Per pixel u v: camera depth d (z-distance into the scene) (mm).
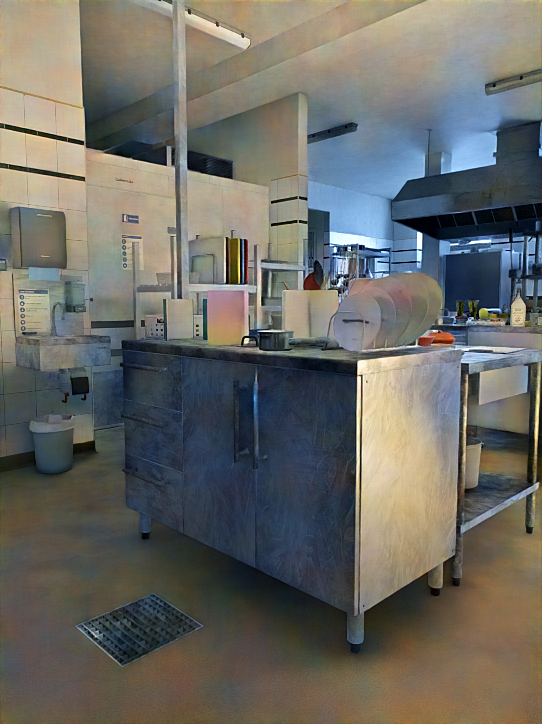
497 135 7036
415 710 1488
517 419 3982
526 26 4379
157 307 5071
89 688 1573
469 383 2355
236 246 3697
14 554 2413
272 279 6136
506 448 4187
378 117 6487
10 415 3633
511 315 3981
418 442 1837
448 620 1909
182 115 3143
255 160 6216
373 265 11292
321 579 1732
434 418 1899
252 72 4734
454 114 6390
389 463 1724
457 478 2099
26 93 3575
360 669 1653
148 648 1790
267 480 1876
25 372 3682
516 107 6169
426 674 1632
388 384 1693
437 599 2045
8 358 3601
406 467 1795
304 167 5844
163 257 5082
